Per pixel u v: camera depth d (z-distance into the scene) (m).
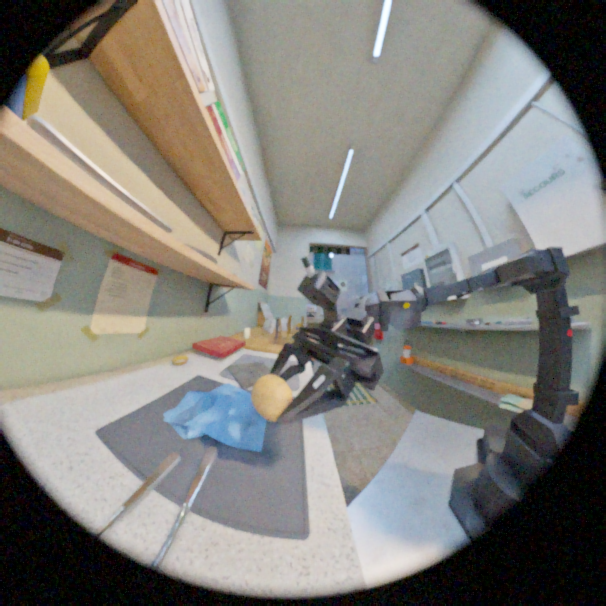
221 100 0.358
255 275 1.333
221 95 0.335
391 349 1.228
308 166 1.266
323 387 0.090
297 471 0.075
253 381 0.303
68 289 0.086
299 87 0.538
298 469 0.078
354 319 0.166
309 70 0.415
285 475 0.069
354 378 0.106
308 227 2.360
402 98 0.428
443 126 0.425
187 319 0.448
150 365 0.233
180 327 0.407
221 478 0.053
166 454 0.057
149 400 0.129
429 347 0.734
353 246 2.211
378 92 0.455
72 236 0.090
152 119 0.143
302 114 0.745
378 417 0.712
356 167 1.171
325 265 4.398
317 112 0.714
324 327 0.166
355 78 0.411
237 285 0.562
